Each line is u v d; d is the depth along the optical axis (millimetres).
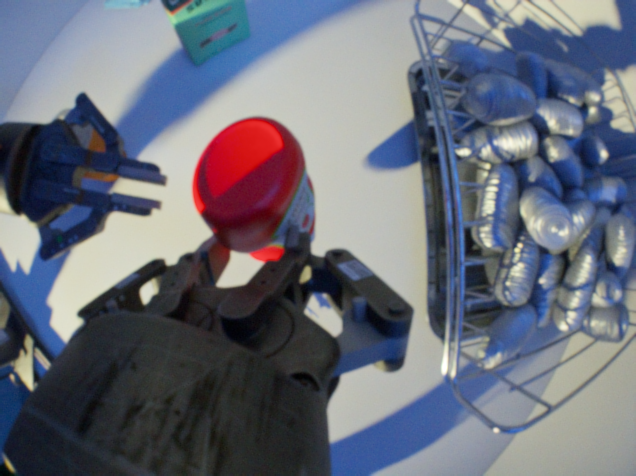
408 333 82
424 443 322
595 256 178
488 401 334
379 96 320
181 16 194
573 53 240
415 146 324
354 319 91
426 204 291
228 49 300
